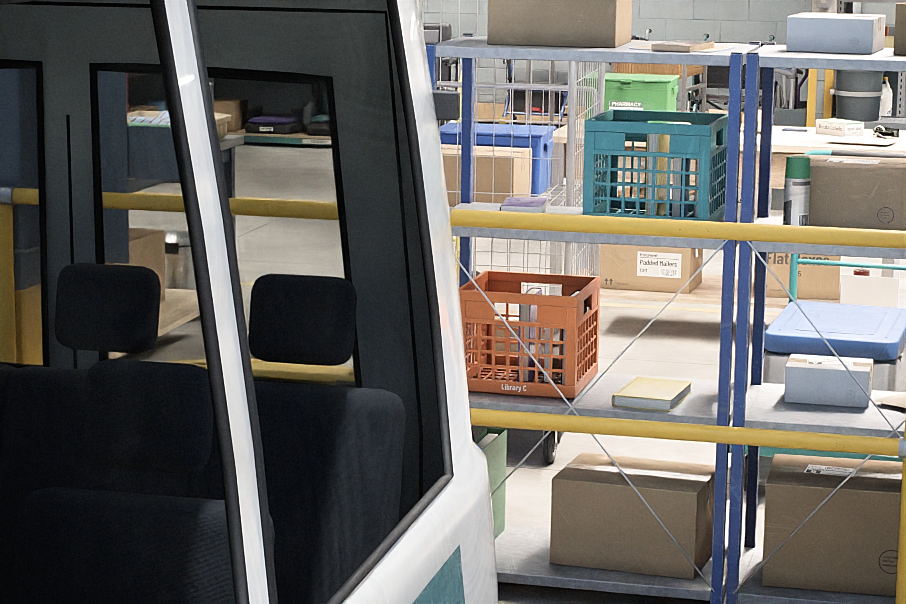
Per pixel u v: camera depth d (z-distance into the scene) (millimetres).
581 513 5788
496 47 5533
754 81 5367
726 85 15323
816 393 5696
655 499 5712
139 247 8786
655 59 5420
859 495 5575
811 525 5617
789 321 7002
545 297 5678
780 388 5887
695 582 5700
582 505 5783
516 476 7091
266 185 14021
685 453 7412
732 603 5620
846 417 5567
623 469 5895
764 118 5795
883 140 8941
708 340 9303
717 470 5567
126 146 5693
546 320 5691
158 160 5688
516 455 7357
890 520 5569
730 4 15609
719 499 5579
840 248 5391
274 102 16585
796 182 5422
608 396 5767
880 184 5481
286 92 16547
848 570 5617
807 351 6778
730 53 5427
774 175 8982
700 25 15688
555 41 5588
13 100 5570
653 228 5161
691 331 9491
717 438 5215
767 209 5837
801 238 5080
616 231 5188
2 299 5614
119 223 5736
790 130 9410
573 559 5818
